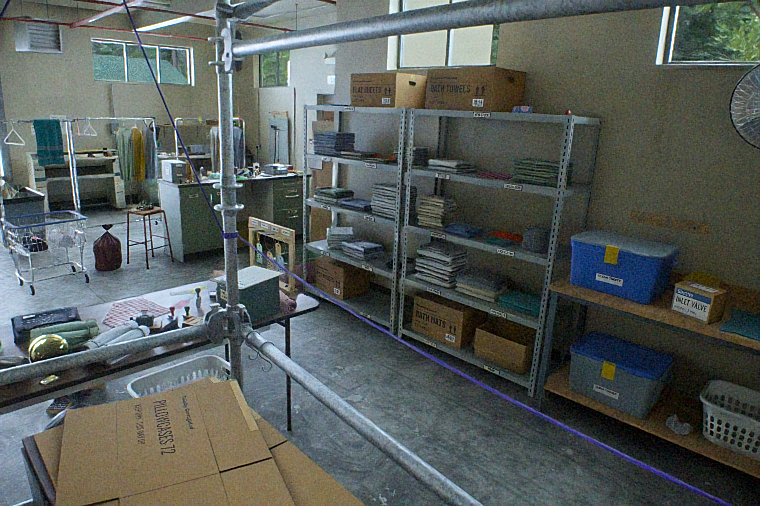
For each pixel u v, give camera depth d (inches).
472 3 36.88
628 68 116.21
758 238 103.48
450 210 146.31
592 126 124.72
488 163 148.02
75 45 306.27
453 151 156.11
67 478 46.71
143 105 345.41
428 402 125.77
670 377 109.24
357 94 157.01
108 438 53.19
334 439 109.88
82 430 54.04
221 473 49.18
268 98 367.55
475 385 134.60
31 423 108.53
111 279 201.68
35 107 298.42
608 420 120.35
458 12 37.84
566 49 125.80
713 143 106.54
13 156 295.82
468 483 98.00
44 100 301.09
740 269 106.87
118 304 103.92
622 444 111.24
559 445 110.49
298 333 161.34
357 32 47.52
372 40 171.77
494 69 121.82
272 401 123.15
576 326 137.00
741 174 103.77
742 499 94.24
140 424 56.02
